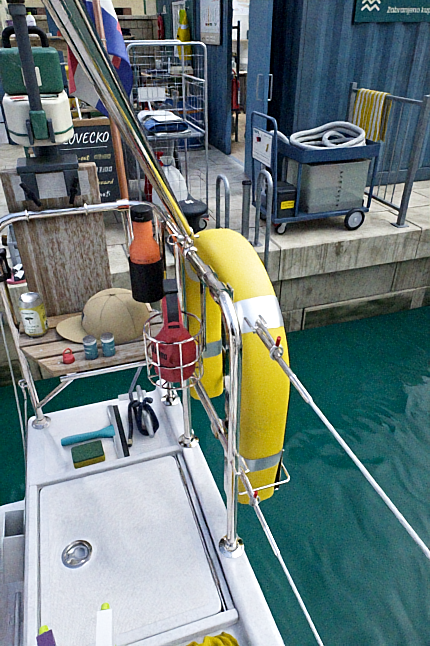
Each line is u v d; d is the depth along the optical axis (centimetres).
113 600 106.9
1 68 110.1
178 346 92.2
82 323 130.3
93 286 139.8
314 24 422.1
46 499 130.0
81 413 161.6
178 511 126.4
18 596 133.8
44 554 116.4
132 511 126.5
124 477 136.1
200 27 674.2
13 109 107.4
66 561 114.8
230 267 95.3
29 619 102.7
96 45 31.3
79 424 157.1
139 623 102.8
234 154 665.4
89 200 126.4
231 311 81.6
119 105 38.9
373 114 430.0
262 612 102.0
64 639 100.2
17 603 132.1
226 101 627.6
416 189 519.1
